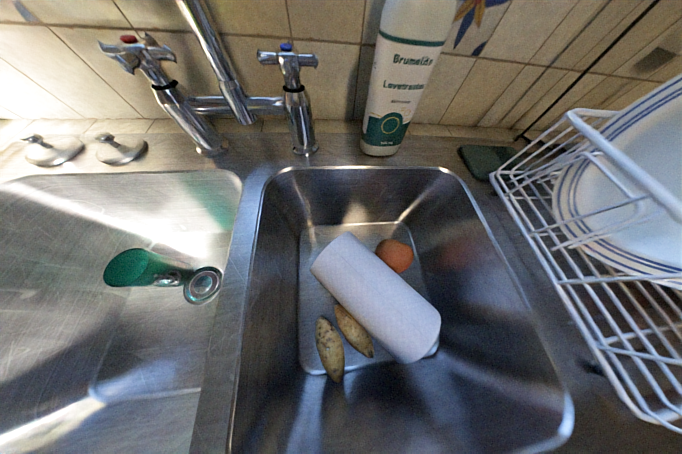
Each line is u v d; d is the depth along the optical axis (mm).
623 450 130
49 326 214
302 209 332
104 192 232
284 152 248
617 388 134
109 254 282
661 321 190
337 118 298
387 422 169
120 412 215
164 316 294
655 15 201
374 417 177
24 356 193
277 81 236
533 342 172
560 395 149
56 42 174
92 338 252
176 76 216
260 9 172
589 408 141
